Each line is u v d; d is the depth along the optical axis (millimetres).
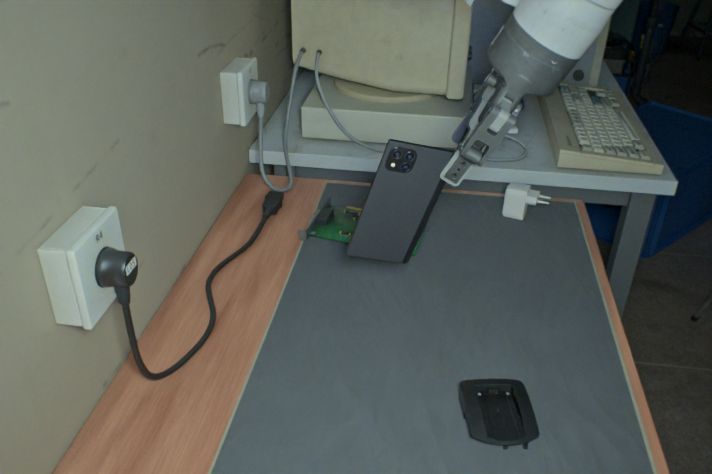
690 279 2177
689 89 3827
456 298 868
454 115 1163
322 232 991
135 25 718
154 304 835
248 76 1023
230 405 701
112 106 683
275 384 727
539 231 1018
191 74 889
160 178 819
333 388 724
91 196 657
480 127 615
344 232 986
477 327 817
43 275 587
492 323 824
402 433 671
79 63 615
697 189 2339
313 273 911
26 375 575
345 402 706
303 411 694
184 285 884
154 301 834
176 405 700
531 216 1058
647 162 1103
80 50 614
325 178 1215
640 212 1152
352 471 630
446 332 808
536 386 731
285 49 1395
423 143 1188
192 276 902
